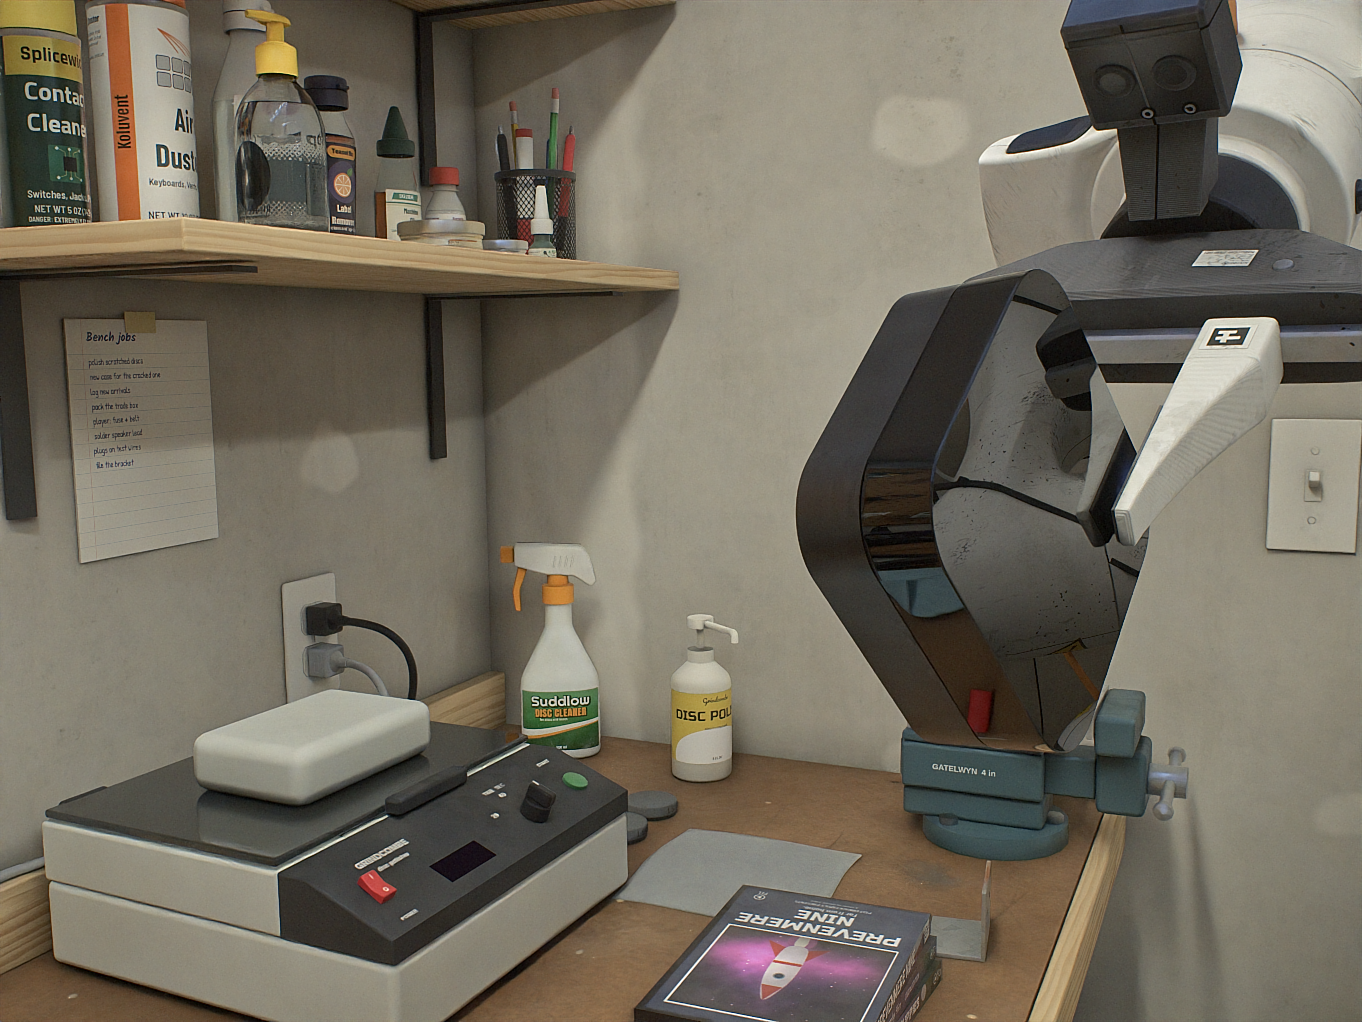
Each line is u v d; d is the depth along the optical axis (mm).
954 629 294
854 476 293
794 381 1315
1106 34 389
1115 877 1243
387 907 796
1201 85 391
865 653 318
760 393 1332
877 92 1246
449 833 890
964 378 296
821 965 818
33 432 938
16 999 872
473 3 1291
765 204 1305
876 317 1273
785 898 917
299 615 1197
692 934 957
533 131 1402
